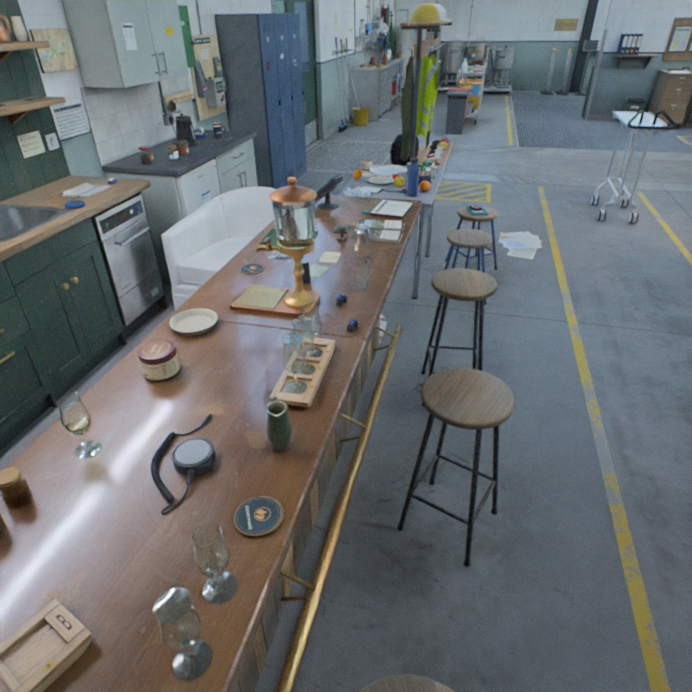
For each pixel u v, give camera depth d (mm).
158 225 3801
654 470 2365
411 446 2512
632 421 2647
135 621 846
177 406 1309
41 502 1055
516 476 2343
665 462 2406
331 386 1372
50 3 3059
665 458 2427
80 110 3382
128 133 3859
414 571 1950
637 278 4055
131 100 3845
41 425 2672
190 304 1771
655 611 1811
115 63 3250
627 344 3257
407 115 4663
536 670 1653
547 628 1765
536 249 4559
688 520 2132
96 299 2969
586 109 9790
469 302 3752
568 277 4085
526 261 4355
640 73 9281
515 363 3095
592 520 2136
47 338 2640
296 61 5811
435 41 5135
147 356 1368
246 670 1487
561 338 3325
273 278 1939
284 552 971
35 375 2605
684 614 1801
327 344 1500
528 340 3310
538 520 2139
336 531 1860
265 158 5465
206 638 821
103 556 948
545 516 2156
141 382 1397
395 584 1907
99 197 2933
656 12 8774
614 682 1622
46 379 2669
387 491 2278
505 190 6090
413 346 3265
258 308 1709
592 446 2499
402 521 2076
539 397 2820
